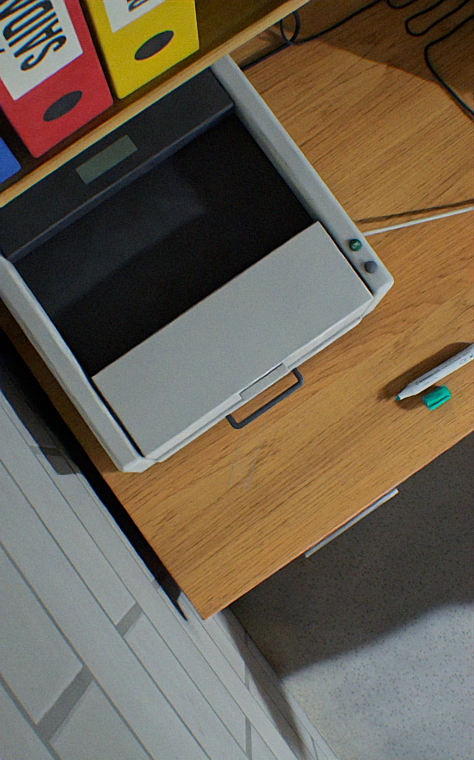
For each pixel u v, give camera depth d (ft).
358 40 4.916
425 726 7.086
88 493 4.578
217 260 4.254
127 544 4.662
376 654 7.123
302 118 4.886
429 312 4.819
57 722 2.095
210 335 4.116
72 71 2.301
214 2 2.662
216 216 4.268
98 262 4.253
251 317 4.122
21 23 1.959
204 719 3.587
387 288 4.150
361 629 7.136
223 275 4.250
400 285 4.828
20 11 1.915
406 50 4.913
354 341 4.808
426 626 7.138
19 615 2.359
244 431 4.777
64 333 4.231
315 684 7.106
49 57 2.166
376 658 7.121
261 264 4.137
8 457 3.442
